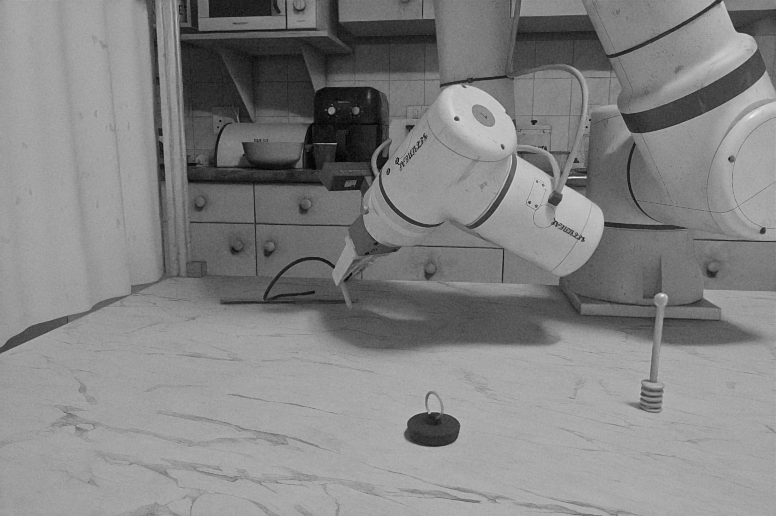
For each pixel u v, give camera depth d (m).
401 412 0.564
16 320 0.791
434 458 0.481
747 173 0.676
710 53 0.668
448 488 0.439
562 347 0.751
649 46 0.678
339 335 0.794
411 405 0.579
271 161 2.221
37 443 0.502
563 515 0.407
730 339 0.785
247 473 0.457
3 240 0.764
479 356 0.717
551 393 0.609
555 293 1.030
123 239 0.989
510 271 2.138
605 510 0.413
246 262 2.290
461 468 0.466
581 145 2.571
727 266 2.021
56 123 0.837
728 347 0.754
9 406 0.573
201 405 0.577
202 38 2.309
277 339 0.777
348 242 0.821
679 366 0.687
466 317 0.882
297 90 2.720
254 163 2.254
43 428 0.529
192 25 2.445
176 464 0.470
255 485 0.441
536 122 2.457
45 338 0.776
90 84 0.914
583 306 0.890
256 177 2.196
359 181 0.805
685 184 0.725
